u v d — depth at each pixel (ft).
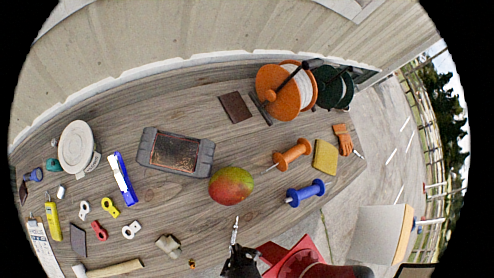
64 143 0.962
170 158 1.499
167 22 0.996
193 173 1.533
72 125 1.017
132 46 1.043
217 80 1.920
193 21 1.048
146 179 1.485
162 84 1.546
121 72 1.245
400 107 11.961
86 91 1.099
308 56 2.168
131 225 1.263
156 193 1.485
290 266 1.622
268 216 1.770
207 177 1.581
